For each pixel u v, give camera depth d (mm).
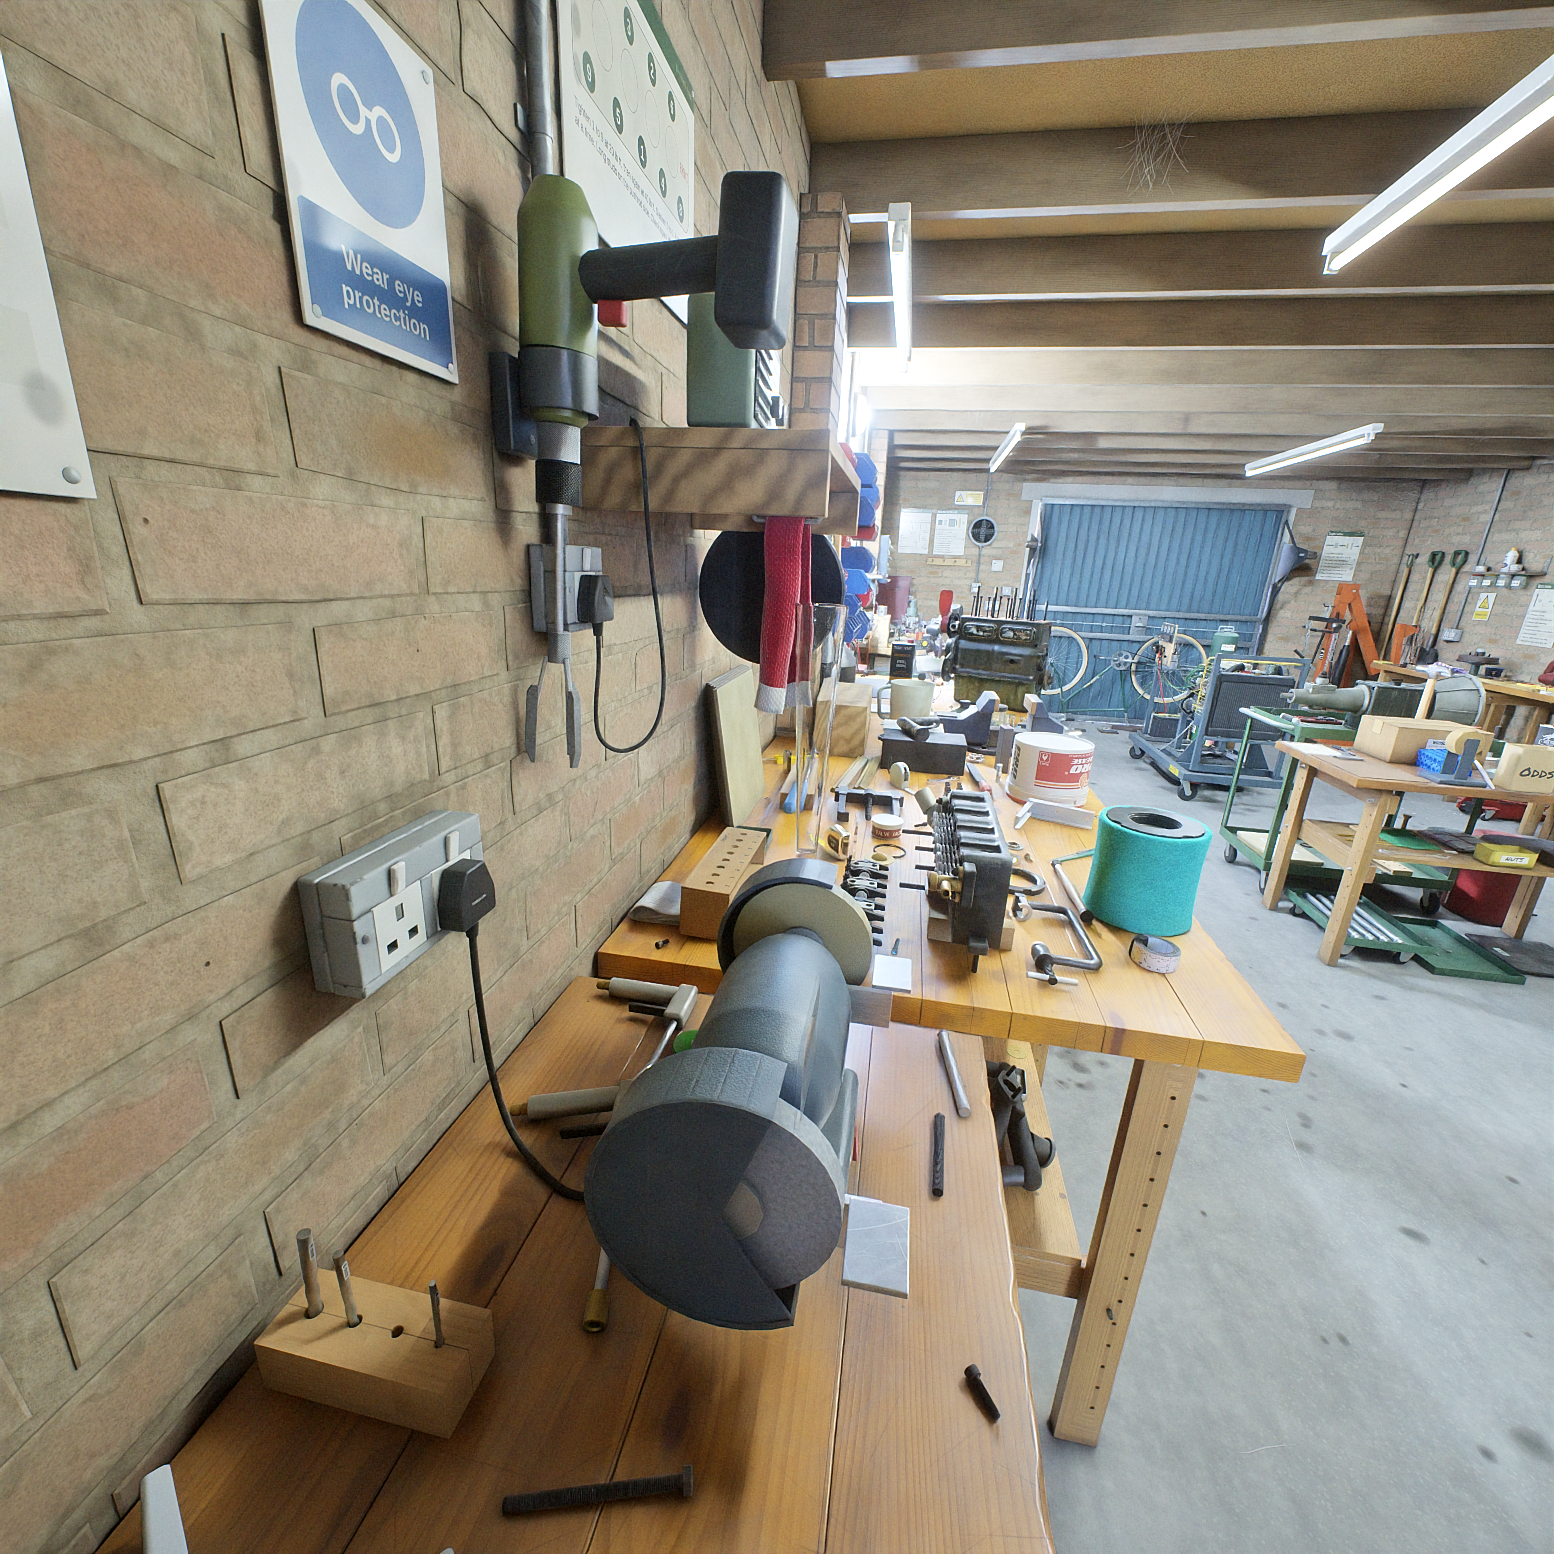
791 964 603
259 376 403
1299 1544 1071
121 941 361
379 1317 451
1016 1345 490
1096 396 3920
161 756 371
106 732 343
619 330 852
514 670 699
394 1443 421
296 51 398
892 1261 433
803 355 1888
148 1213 387
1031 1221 1177
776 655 1165
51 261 305
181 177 352
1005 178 1796
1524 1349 1365
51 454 305
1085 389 3920
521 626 700
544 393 601
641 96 833
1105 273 2298
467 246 569
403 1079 589
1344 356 3190
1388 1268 1516
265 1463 409
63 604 320
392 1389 419
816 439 730
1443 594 5696
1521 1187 1740
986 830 1027
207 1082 415
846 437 3298
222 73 368
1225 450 4918
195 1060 406
